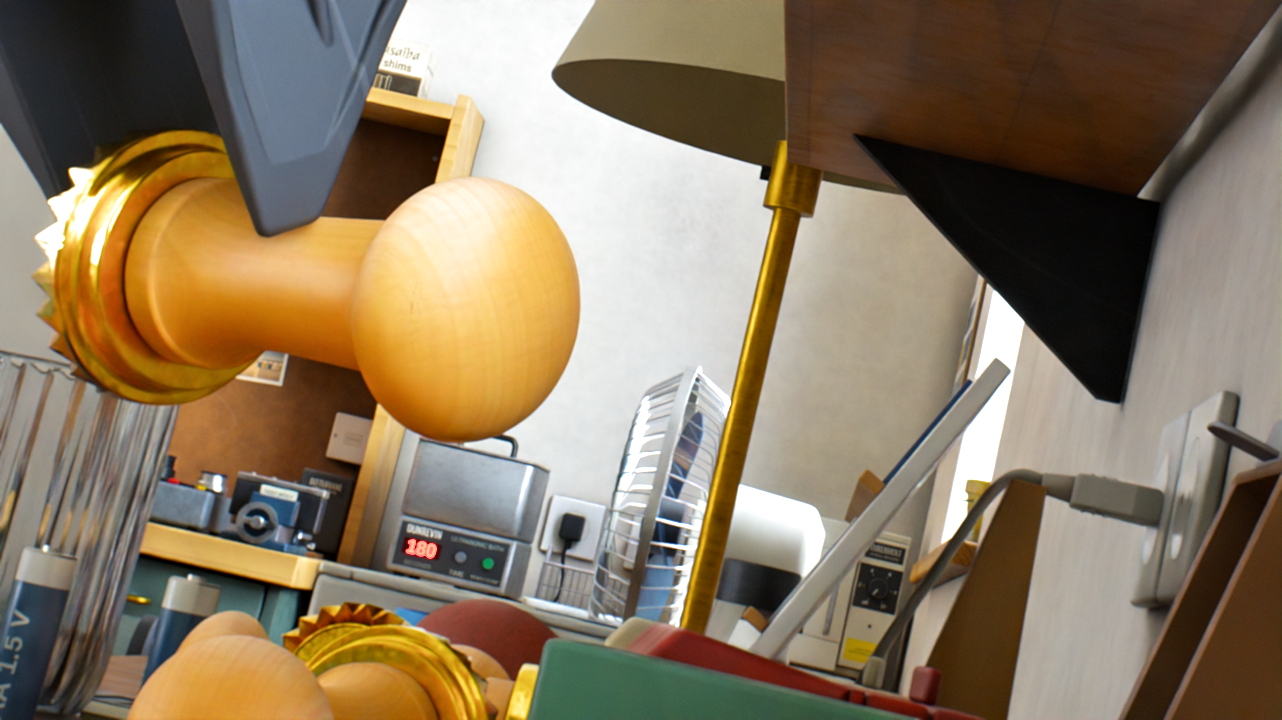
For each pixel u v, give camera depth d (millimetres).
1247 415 1128
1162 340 1511
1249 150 1312
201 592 783
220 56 497
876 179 1823
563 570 4433
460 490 4160
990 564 1133
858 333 4541
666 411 4515
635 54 2064
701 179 4595
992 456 3777
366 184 4577
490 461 4167
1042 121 1522
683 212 4583
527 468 4162
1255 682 553
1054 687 1698
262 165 500
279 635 3928
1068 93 1438
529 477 4162
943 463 4276
